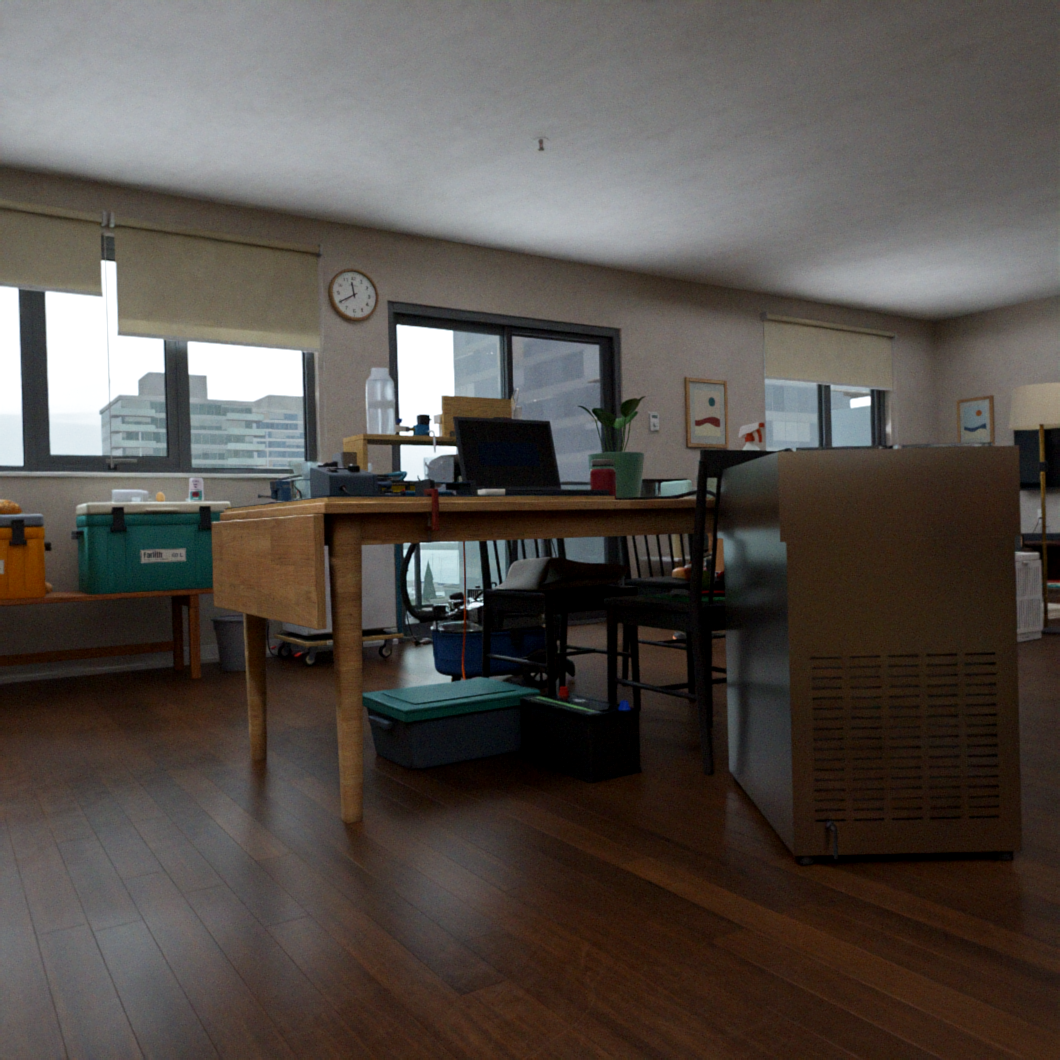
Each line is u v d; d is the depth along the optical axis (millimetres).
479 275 5928
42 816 2276
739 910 1615
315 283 5314
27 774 2689
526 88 3818
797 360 7545
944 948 1453
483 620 3472
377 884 1779
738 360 7199
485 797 2335
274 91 3785
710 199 5189
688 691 3510
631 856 1892
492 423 2660
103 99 3814
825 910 1606
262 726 2794
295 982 1399
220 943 1540
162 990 1386
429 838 2036
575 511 2526
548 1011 1296
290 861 1917
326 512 2074
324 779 2547
